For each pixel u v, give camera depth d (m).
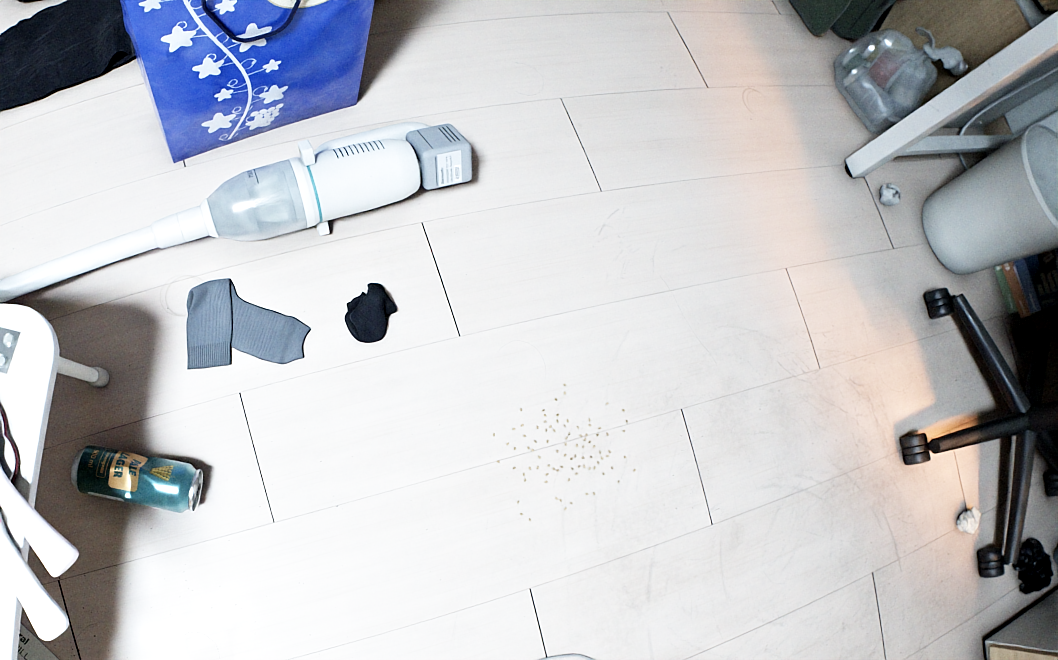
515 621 0.862
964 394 0.922
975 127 0.975
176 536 0.854
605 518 0.876
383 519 0.865
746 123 0.939
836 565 0.886
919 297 0.931
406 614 0.857
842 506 0.894
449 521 0.868
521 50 0.929
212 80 0.722
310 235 0.890
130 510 0.854
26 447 0.587
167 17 0.597
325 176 0.779
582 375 0.890
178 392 0.868
